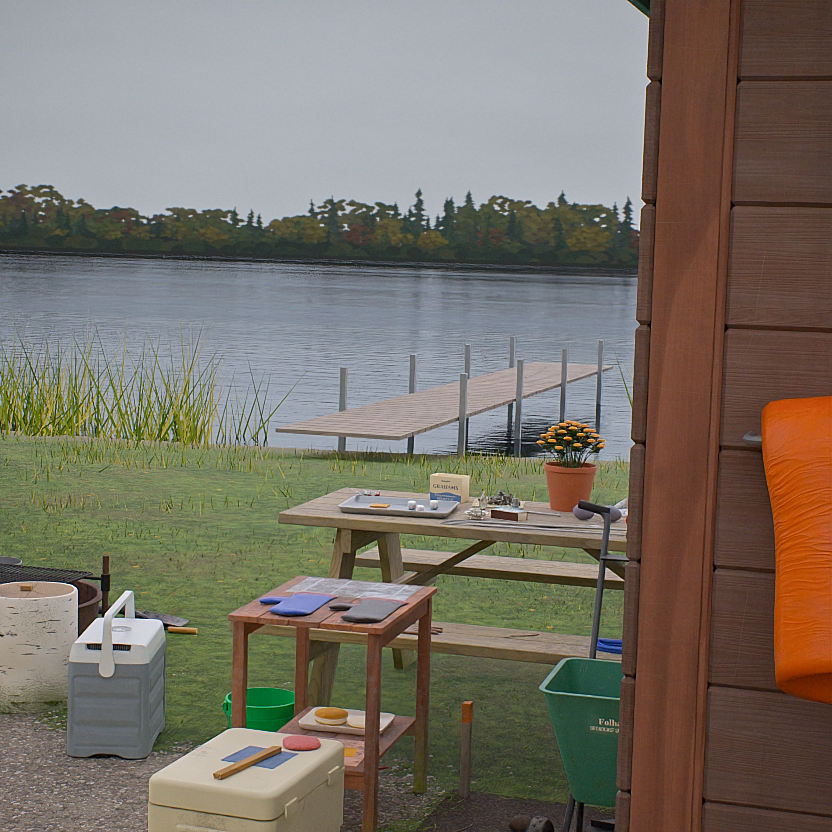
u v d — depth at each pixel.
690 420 2.104
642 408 2.120
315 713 5.287
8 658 6.138
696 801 2.143
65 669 6.220
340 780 4.665
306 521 6.124
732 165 2.067
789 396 2.065
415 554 7.106
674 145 2.080
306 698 5.480
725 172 2.065
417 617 5.210
